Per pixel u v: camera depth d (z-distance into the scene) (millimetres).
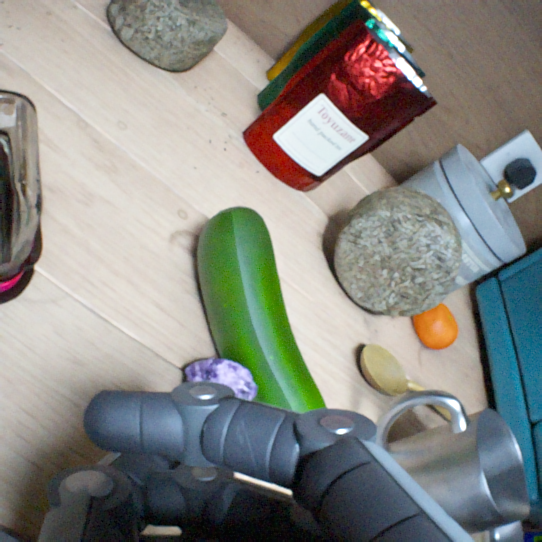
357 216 371
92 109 297
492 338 566
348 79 353
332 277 411
